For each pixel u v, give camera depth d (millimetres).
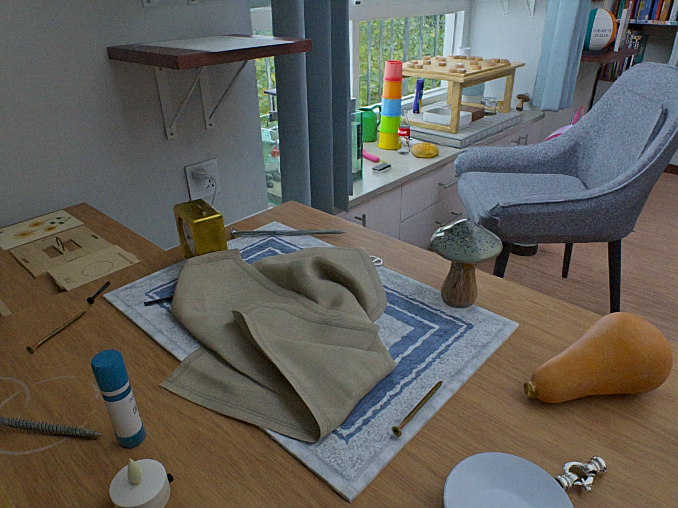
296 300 522
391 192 1760
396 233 1875
